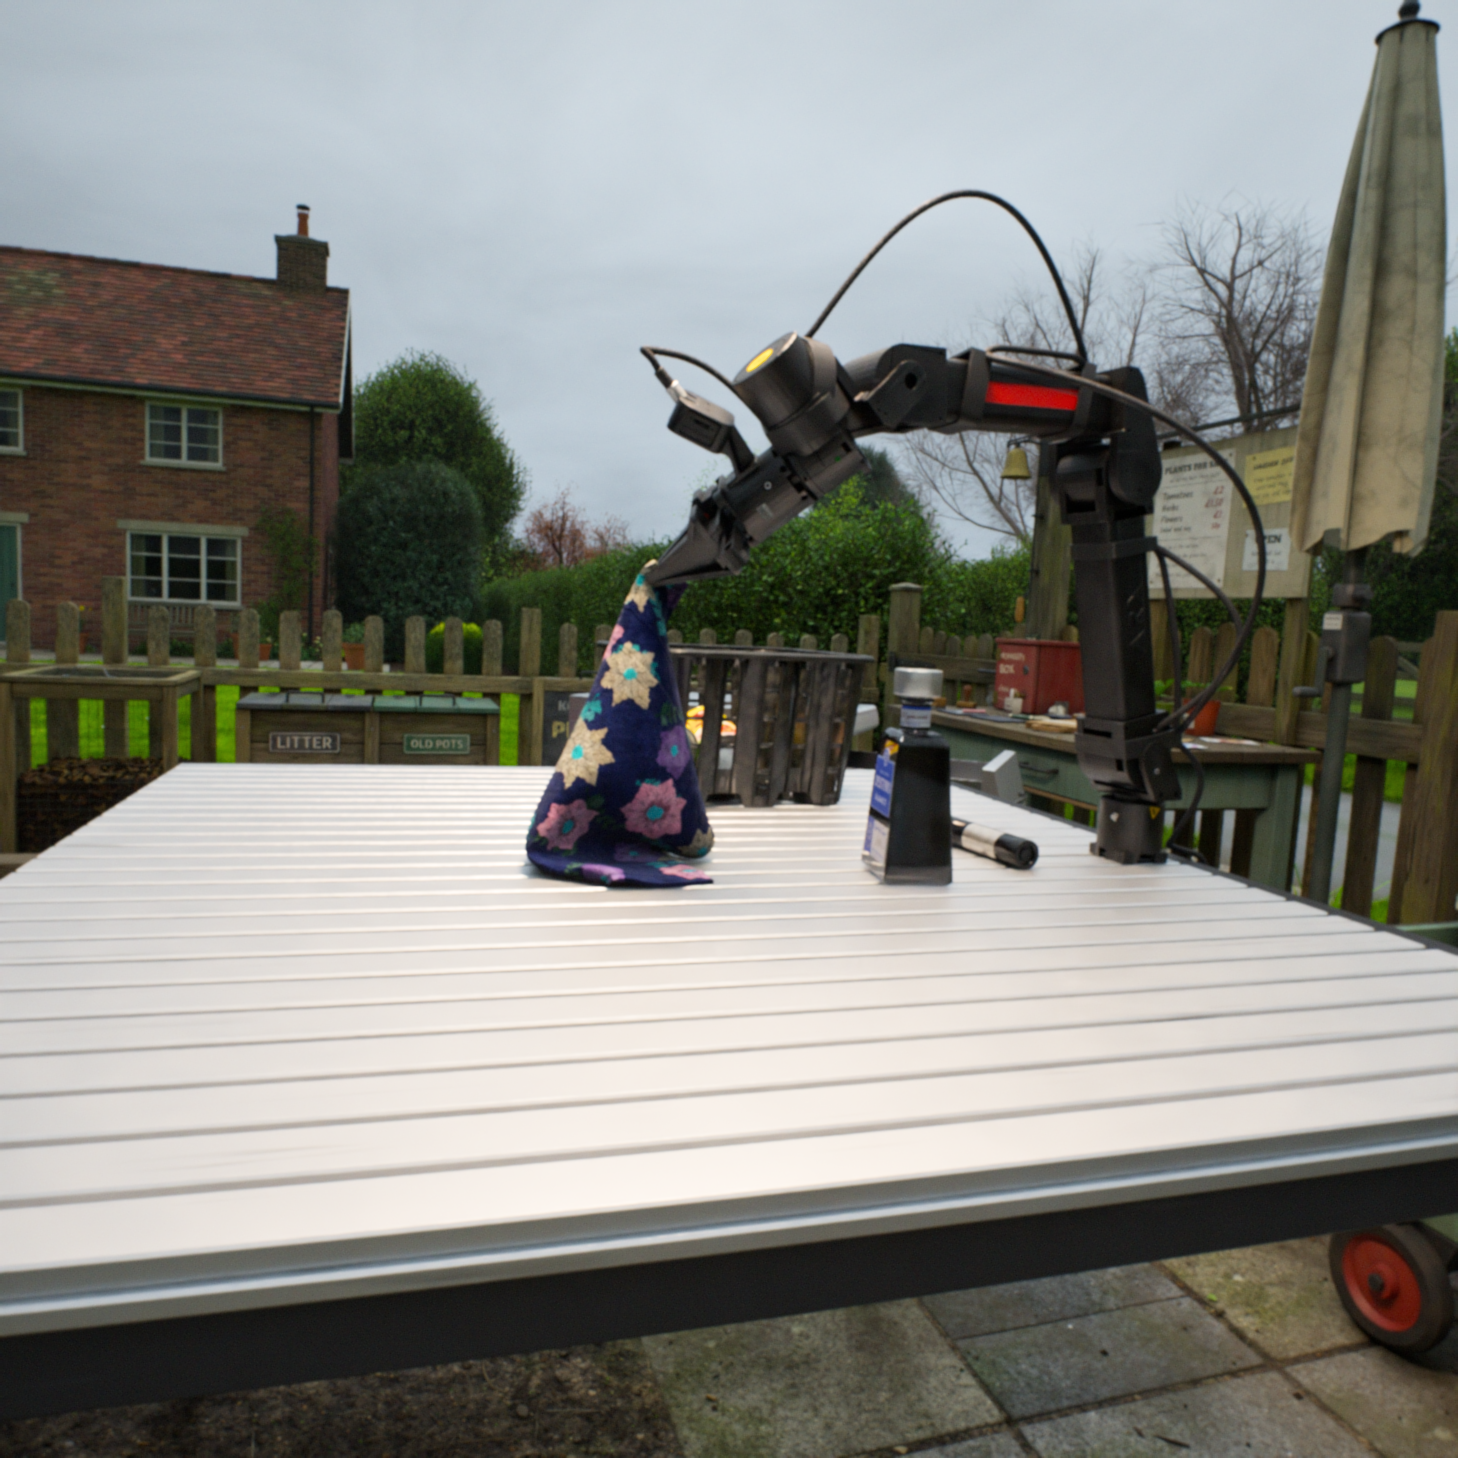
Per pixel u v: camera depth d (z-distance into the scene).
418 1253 0.361
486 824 1.049
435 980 0.601
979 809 1.286
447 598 20.124
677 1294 0.396
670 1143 0.430
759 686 1.187
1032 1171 0.427
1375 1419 1.417
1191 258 15.022
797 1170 0.411
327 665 4.257
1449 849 2.252
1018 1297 1.660
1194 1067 0.529
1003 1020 0.582
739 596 6.807
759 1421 1.373
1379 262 2.056
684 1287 0.397
